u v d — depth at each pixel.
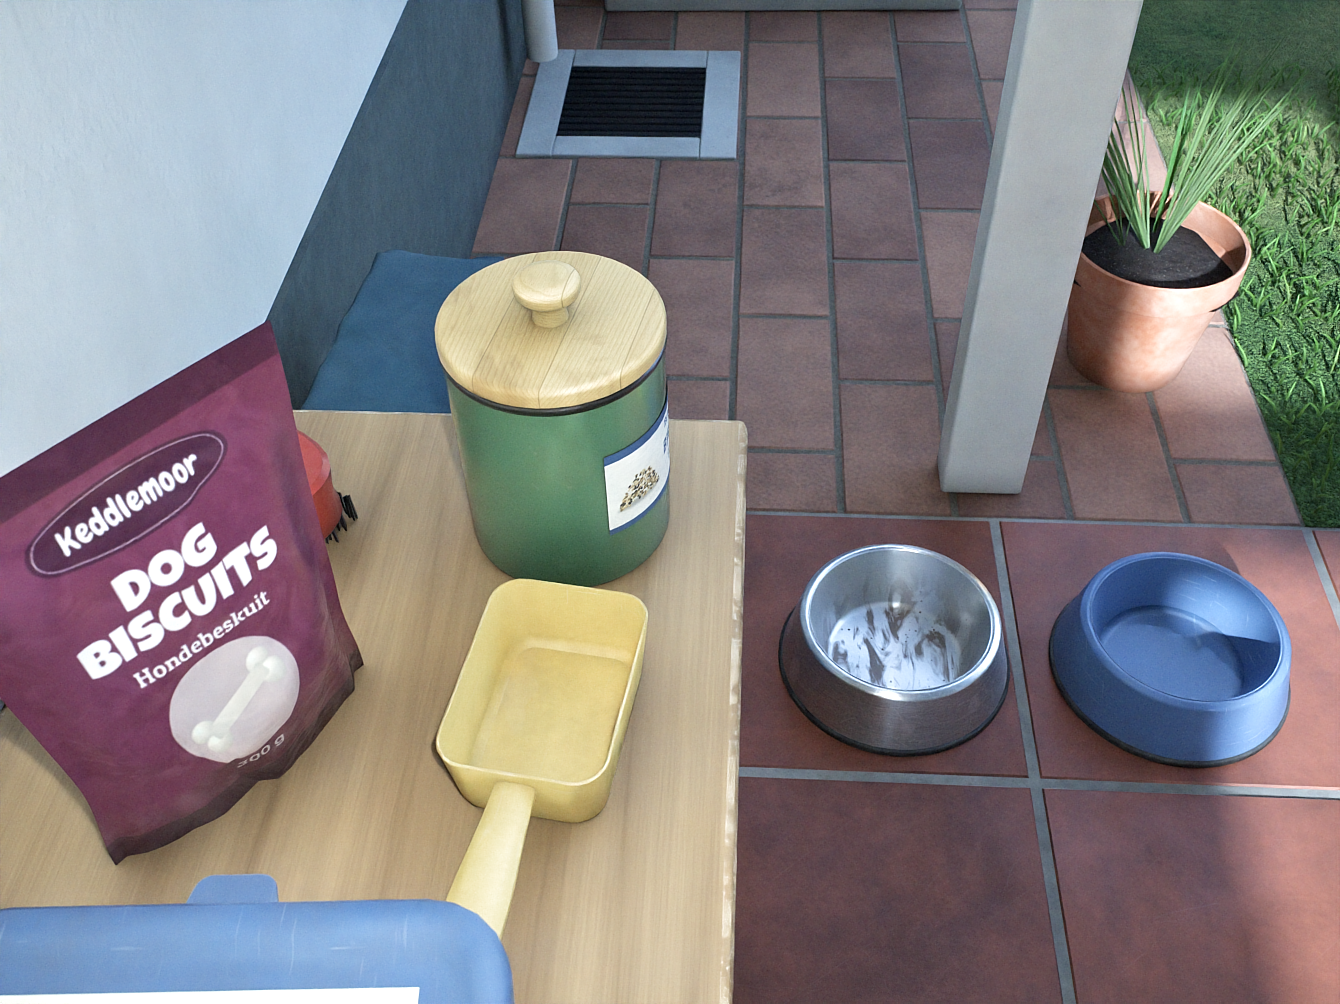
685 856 0.526
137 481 0.442
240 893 0.411
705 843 0.530
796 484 1.308
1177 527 1.256
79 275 0.680
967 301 1.165
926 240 1.598
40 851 0.534
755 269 1.562
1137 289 1.269
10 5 0.610
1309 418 1.361
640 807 0.542
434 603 0.622
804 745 1.092
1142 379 1.373
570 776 0.551
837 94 1.851
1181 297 1.264
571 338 0.555
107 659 0.458
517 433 0.550
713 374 1.429
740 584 0.628
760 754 1.087
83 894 0.520
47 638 0.436
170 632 0.471
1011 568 1.224
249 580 0.488
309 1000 0.379
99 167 0.698
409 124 1.294
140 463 0.440
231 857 0.530
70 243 0.670
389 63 1.217
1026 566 1.225
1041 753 1.082
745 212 1.647
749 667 1.150
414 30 1.303
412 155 1.308
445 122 1.444
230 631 0.490
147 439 0.437
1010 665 1.145
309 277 1.012
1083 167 1.022
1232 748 1.061
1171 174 1.324
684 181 1.701
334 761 0.561
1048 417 1.372
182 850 0.533
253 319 0.921
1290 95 1.825
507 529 0.601
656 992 0.487
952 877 1.006
